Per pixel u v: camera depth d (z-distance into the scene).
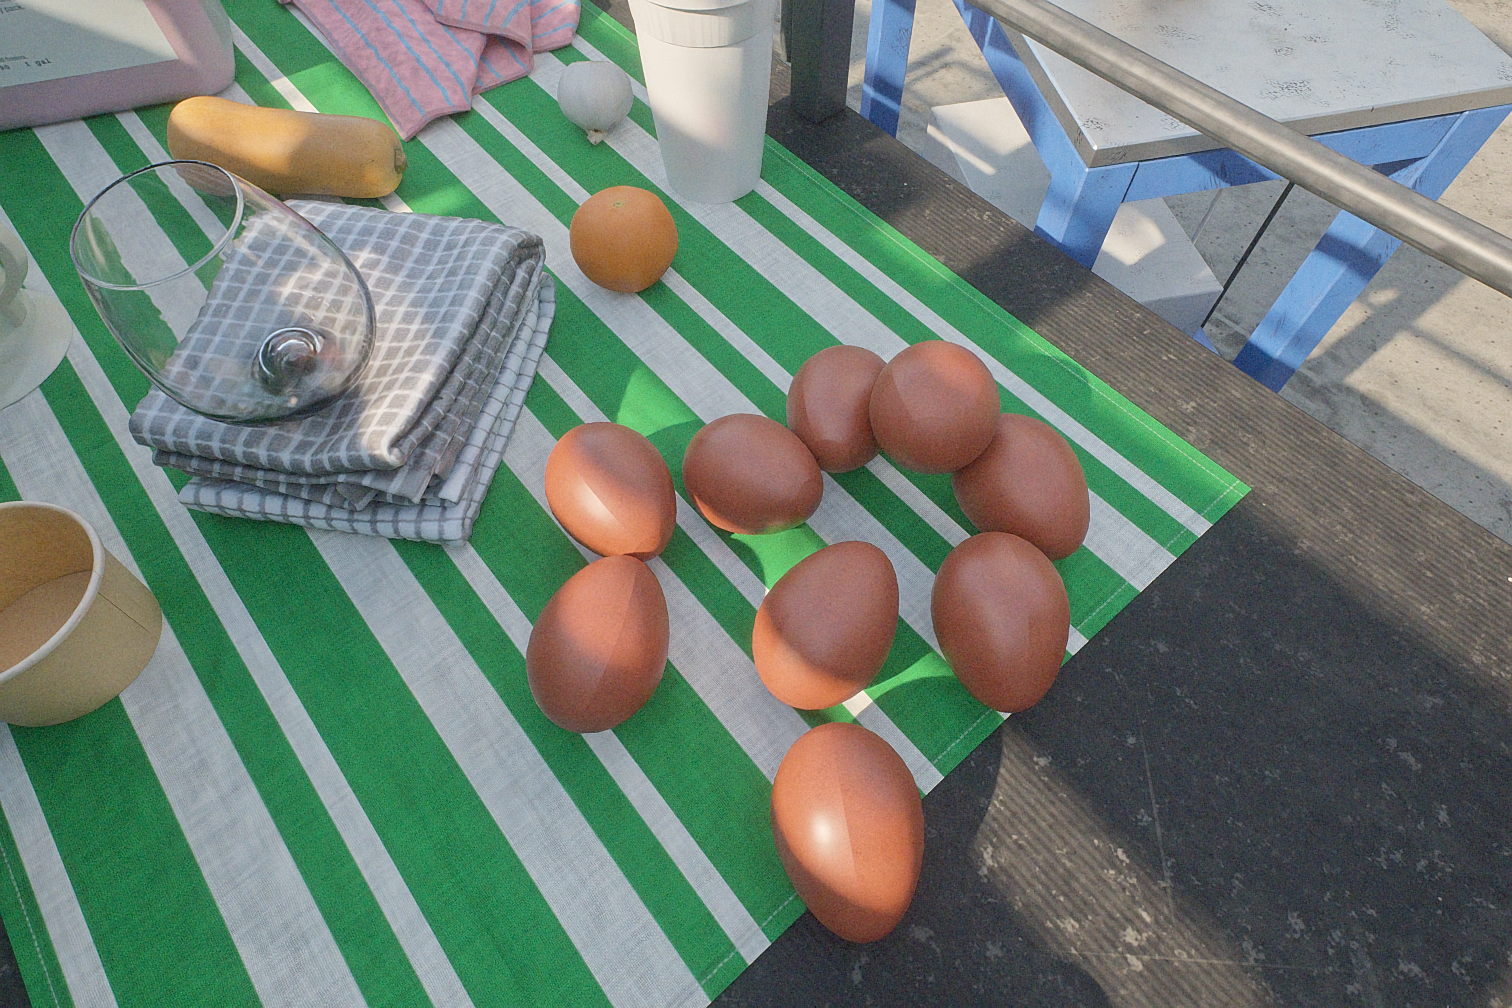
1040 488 0.388
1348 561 0.431
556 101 0.629
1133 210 0.866
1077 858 0.357
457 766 0.375
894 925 0.316
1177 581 0.425
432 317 0.418
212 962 0.336
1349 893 0.351
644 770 0.374
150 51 0.587
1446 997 0.333
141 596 0.397
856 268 0.539
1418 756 0.380
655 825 0.362
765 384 0.489
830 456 0.410
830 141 0.608
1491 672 0.401
